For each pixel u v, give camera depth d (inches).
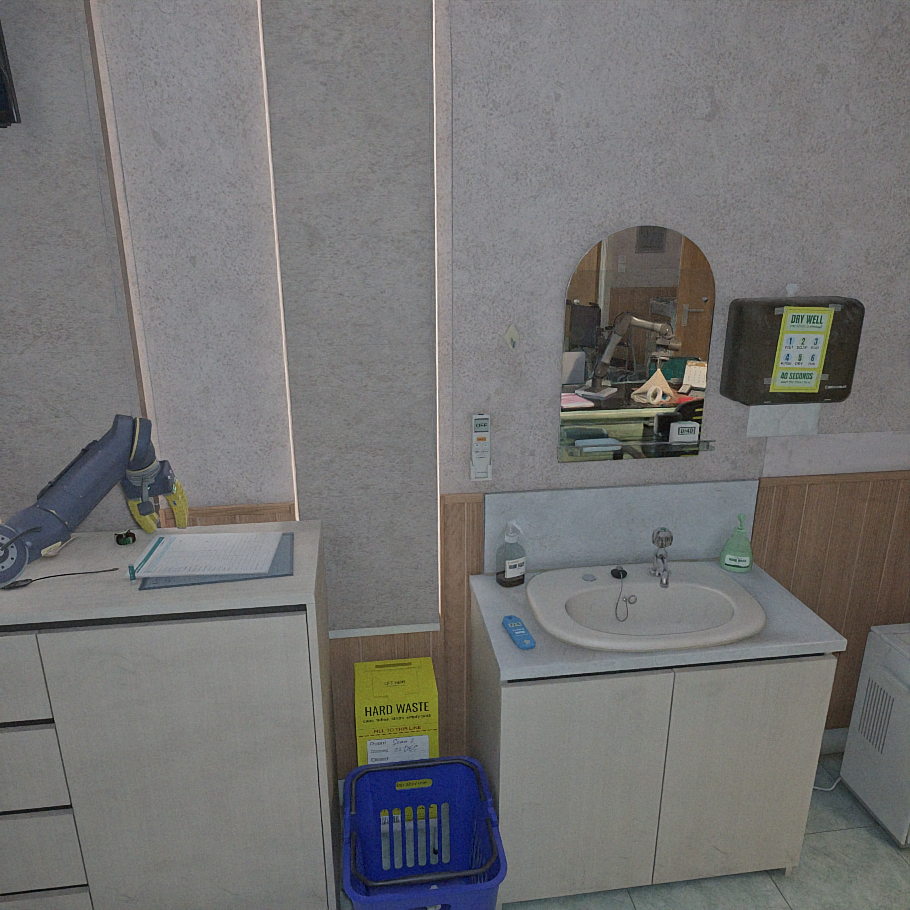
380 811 72.47
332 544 73.84
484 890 59.02
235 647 57.01
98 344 64.83
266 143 62.58
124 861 61.83
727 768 68.69
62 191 60.67
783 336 69.29
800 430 74.82
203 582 57.85
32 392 65.29
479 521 76.10
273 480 71.99
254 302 66.51
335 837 70.31
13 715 56.19
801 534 82.13
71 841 60.47
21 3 56.33
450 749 84.65
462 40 62.20
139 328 65.83
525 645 63.73
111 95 58.33
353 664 79.33
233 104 61.31
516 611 70.23
